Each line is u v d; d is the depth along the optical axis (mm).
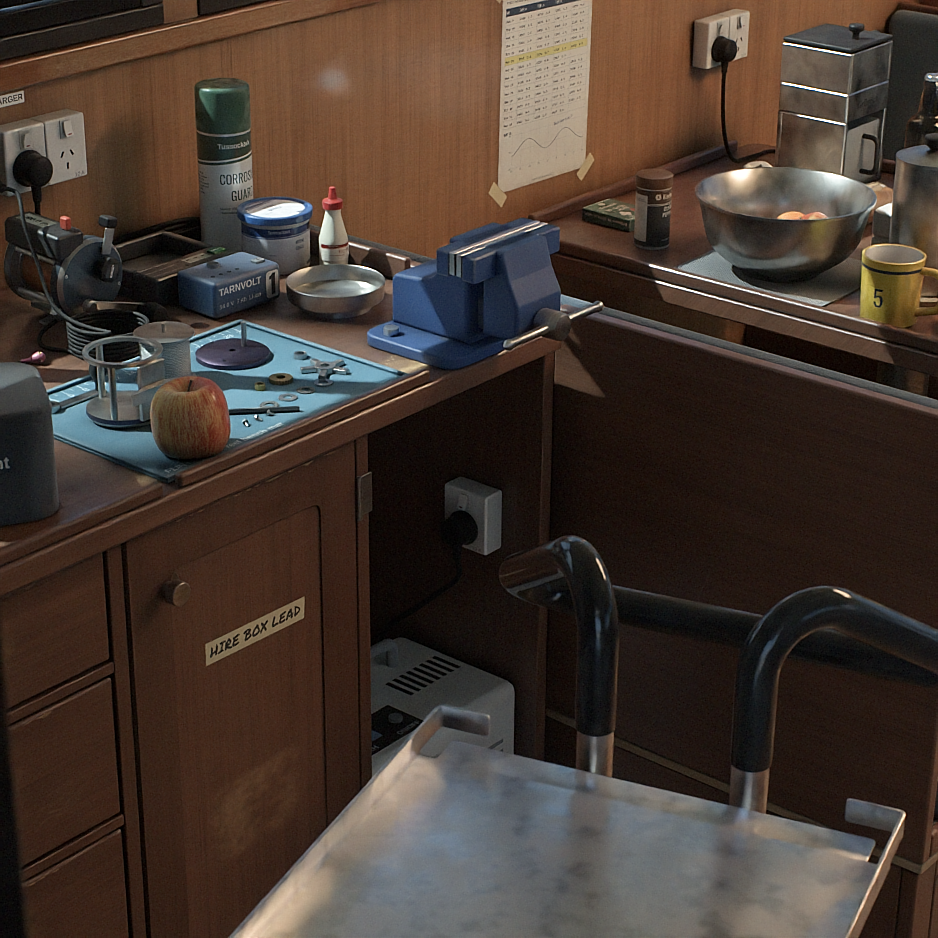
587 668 1497
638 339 2384
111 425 2108
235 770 2182
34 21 2421
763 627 1445
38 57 2425
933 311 2801
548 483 2476
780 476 2317
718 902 1371
